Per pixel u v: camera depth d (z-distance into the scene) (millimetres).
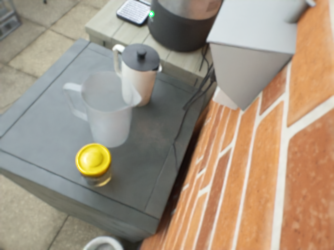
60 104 643
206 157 503
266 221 176
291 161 181
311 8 273
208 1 675
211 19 751
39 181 531
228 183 298
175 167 619
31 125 595
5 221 1171
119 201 548
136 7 885
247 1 339
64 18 2004
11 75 1606
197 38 787
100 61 754
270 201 183
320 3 253
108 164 475
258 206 197
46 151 569
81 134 612
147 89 629
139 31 849
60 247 1165
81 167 461
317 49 214
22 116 602
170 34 769
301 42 258
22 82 1596
